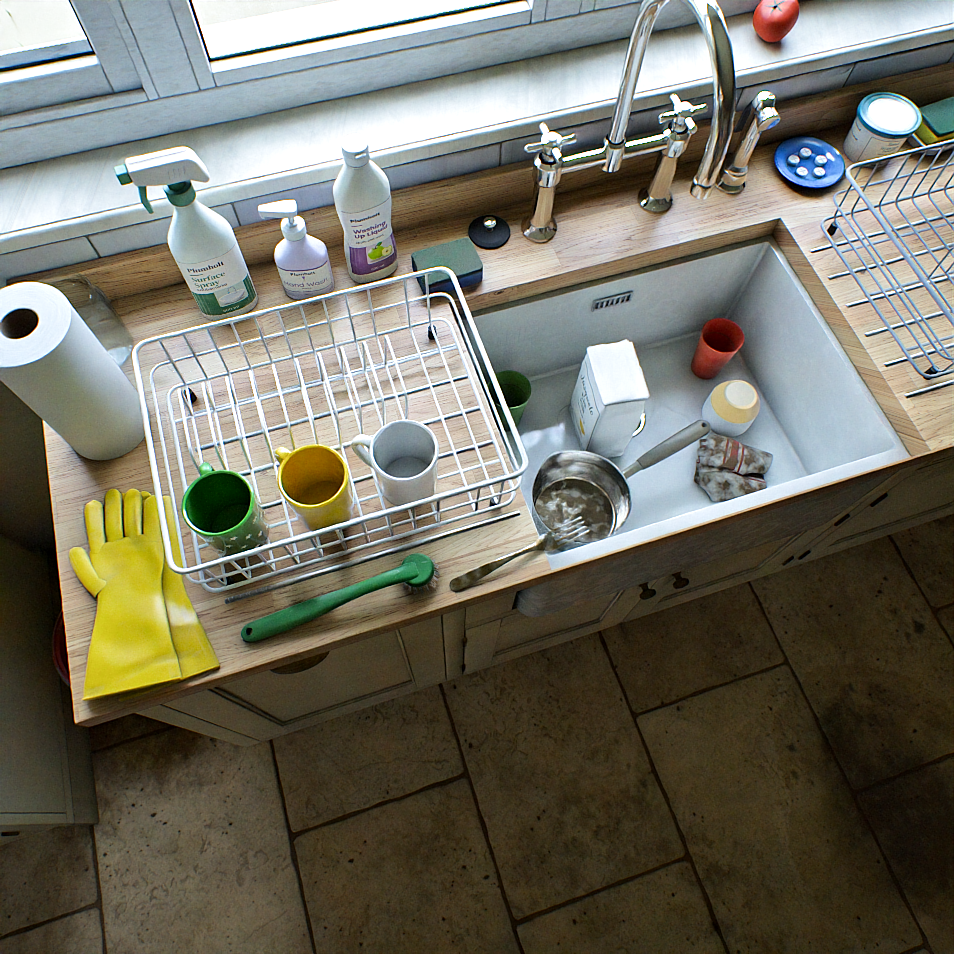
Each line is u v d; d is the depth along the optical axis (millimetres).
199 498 875
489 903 1583
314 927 1559
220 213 1048
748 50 1144
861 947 1561
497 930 1563
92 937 1545
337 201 977
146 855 1609
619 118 1009
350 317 1006
